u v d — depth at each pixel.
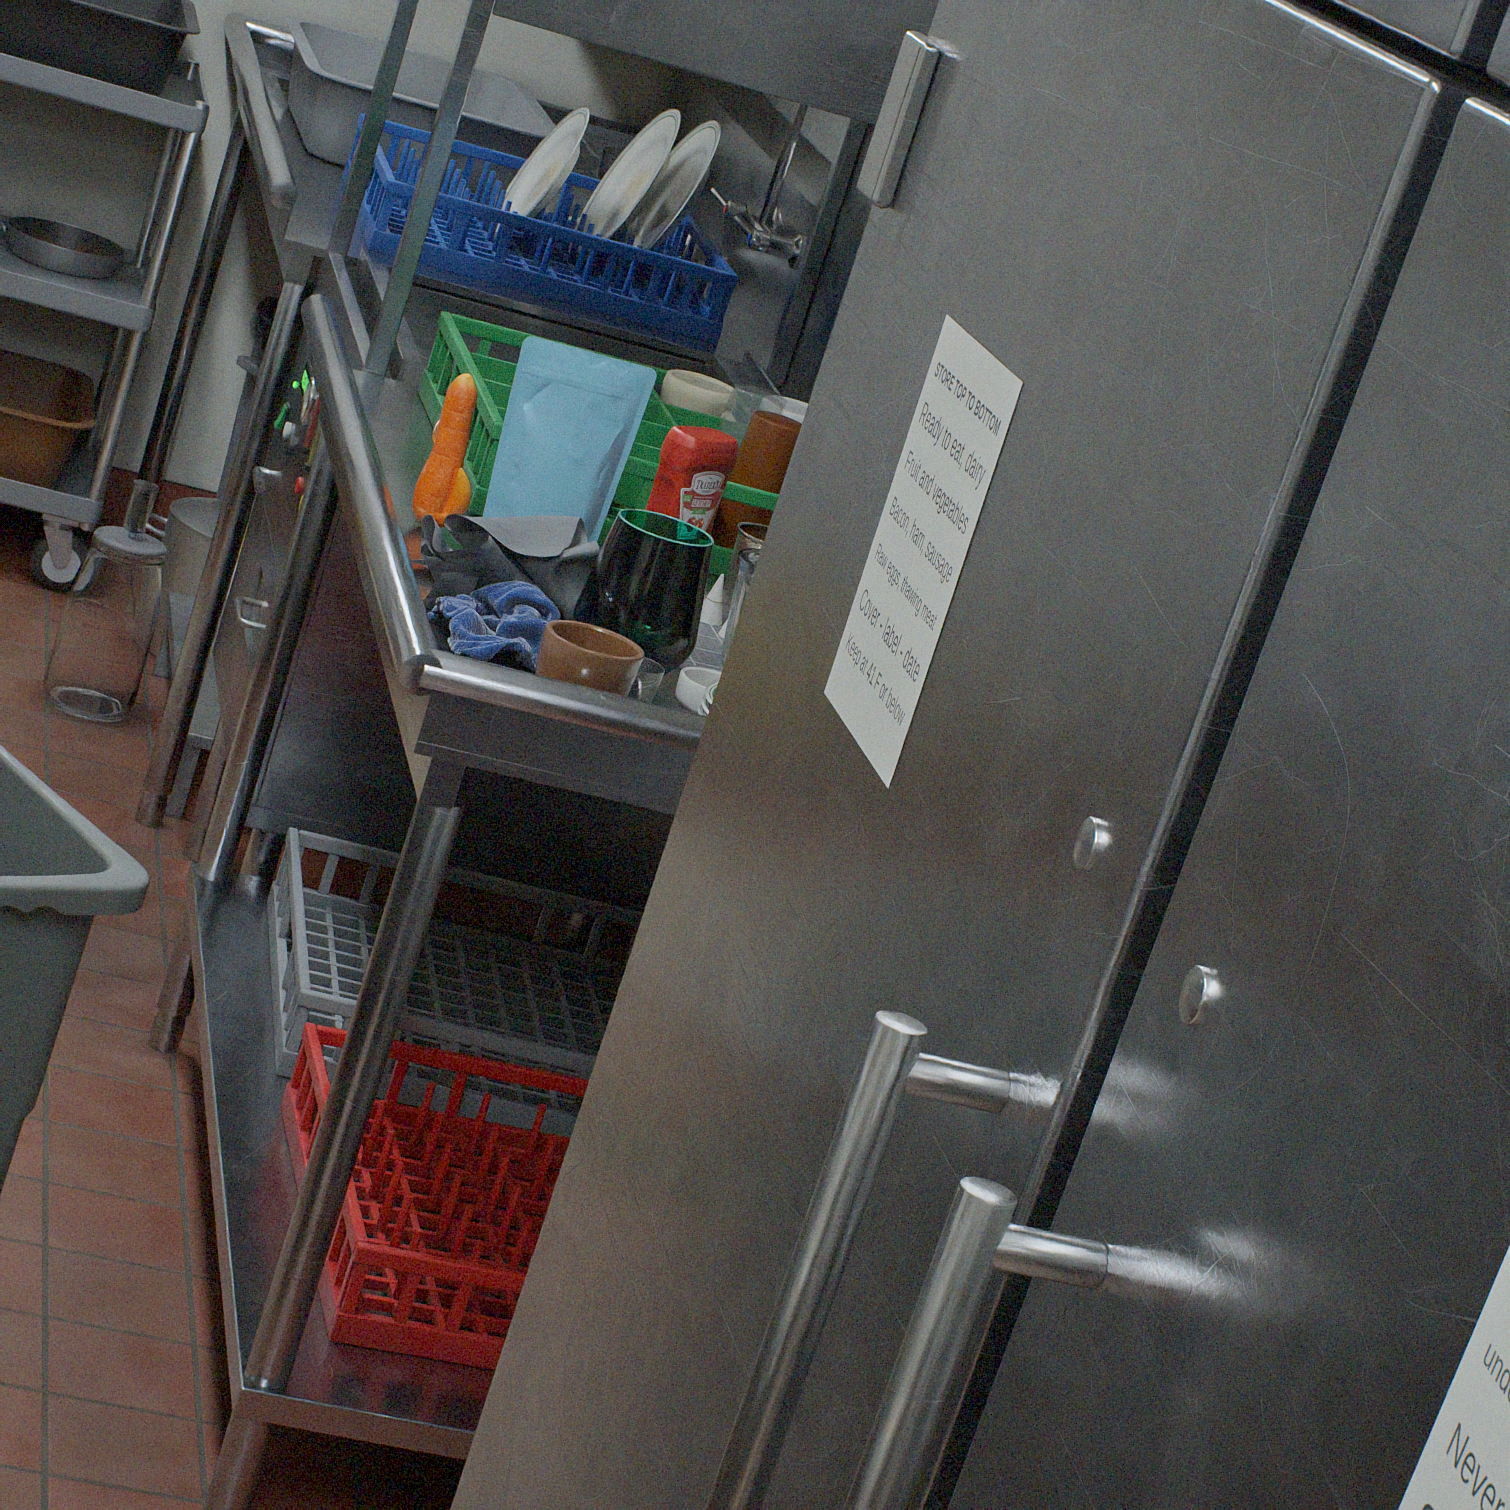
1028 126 1.788
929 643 1.744
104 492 6.083
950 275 1.855
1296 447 1.380
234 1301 3.487
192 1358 3.848
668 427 4.171
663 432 4.170
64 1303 3.875
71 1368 3.753
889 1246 1.601
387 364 4.381
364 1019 3.251
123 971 4.743
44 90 5.843
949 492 1.770
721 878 1.999
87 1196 4.121
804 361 5.059
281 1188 3.744
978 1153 1.523
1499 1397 1.067
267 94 5.591
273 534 4.817
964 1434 1.494
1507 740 1.160
